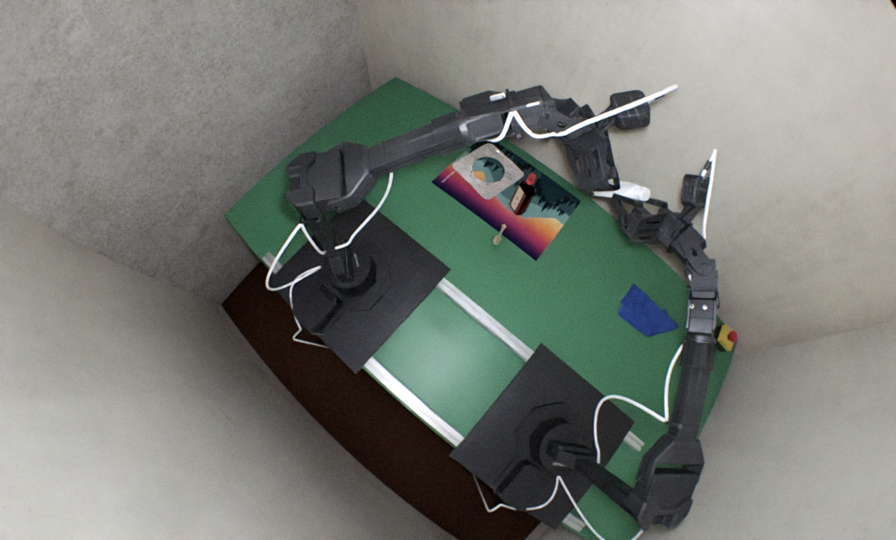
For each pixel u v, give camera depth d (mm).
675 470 285
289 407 1309
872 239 245
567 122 326
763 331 741
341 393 1475
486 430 694
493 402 749
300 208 378
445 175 953
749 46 301
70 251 557
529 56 749
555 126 331
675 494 261
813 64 201
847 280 357
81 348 429
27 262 336
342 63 1172
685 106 534
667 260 956
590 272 863
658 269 872
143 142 682
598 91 692
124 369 549
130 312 738
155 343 770
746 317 784
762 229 560
